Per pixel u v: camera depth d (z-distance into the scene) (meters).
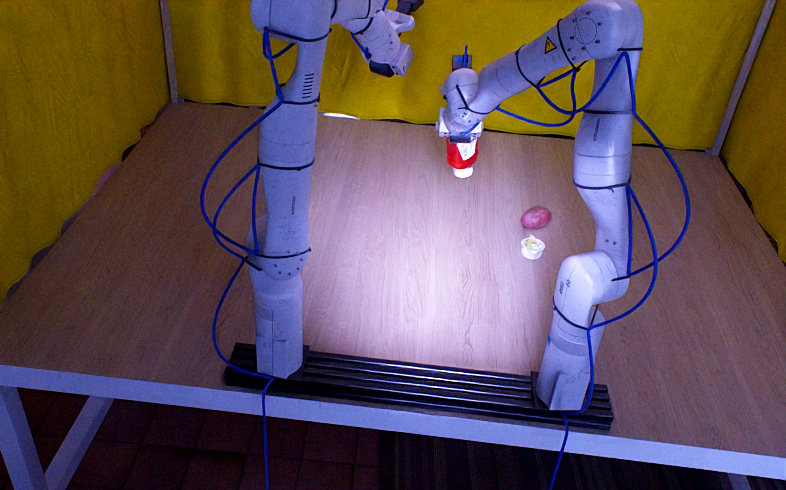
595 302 1.248
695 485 2.230
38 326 1.574
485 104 1.324
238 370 1.345
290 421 2.347
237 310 1.654
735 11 2.195
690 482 2.238
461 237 1.949
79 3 1.865
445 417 1.433
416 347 1.588
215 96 2.536
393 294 1.734
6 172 1.600
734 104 2.331
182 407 2.370
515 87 1.265
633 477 2.239
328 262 1.823
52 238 1.814
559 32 1.144
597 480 2.222
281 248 1.239
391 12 1.499
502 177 2.231
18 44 1.595
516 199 2.128
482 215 2.046
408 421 1.465
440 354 1.574
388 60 1.495
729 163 2.360
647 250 1.950
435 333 1.629
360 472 2.202
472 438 1.474
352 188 2.125
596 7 1.089
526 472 2.230
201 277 1.744
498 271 1.833
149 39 2.315
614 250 1.251
